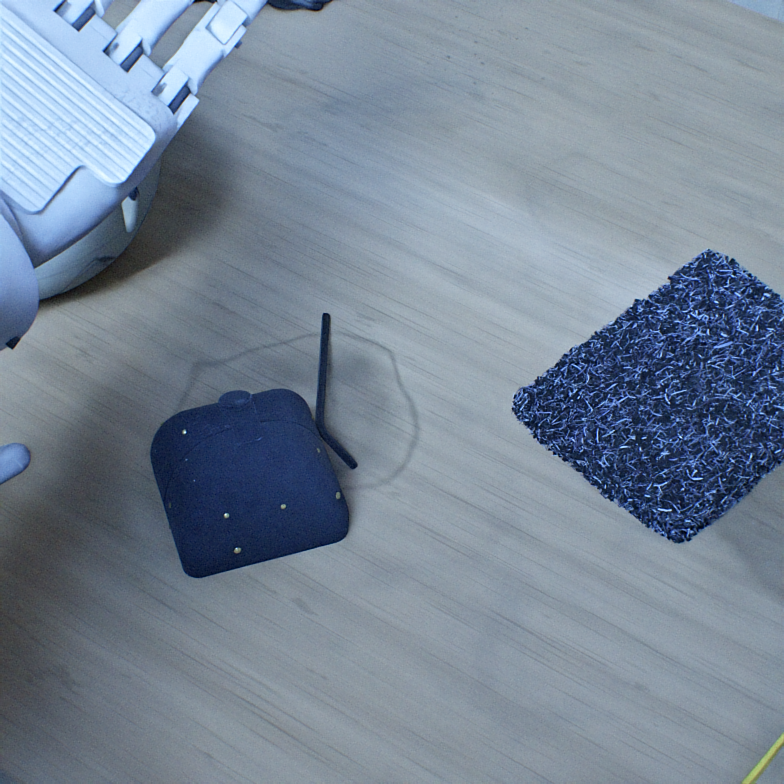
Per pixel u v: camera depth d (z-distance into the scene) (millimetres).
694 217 724
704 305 666
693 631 578
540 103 775
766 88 788
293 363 660
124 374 655
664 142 758
